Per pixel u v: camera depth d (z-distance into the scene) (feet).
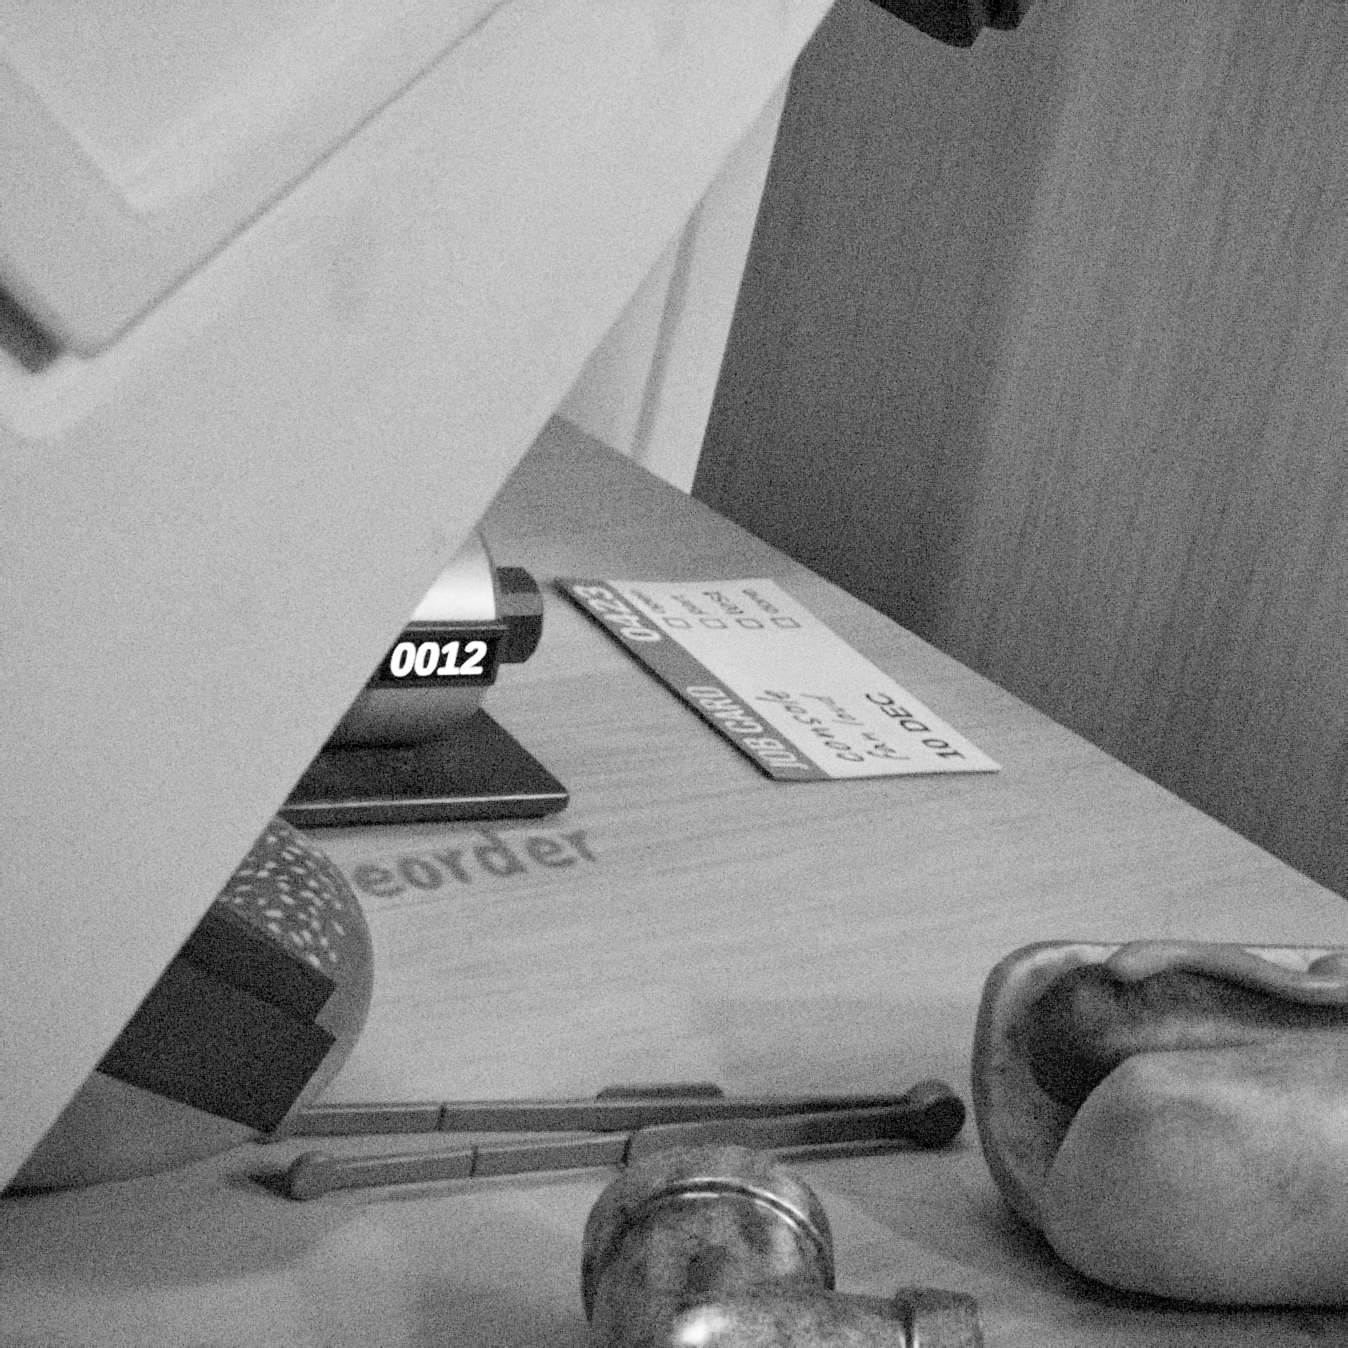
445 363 0.301
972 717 2.548
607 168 0.310
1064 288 2.744
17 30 0.215
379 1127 1.846
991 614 2.814
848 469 2.917
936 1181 1.943
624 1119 1.903
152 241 0.239
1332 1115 1.804
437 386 0.303
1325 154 2.565
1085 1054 1.818
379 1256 1.757
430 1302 1.731
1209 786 2.668
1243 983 1.871
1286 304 2.596
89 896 0.300
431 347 0.296
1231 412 2.636
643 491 2.820
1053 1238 1.833
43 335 0.239
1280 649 2.615
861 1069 2.039
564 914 2.132
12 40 0.215
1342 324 2.562
